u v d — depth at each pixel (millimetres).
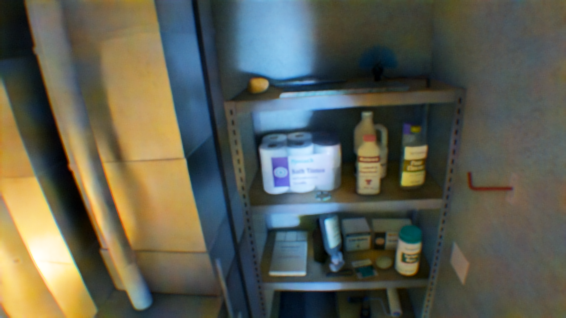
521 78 707
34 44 922
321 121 1480
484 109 907
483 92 905
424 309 1345
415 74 1358
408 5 1247
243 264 1524
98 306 1182
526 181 711
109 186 983
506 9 735
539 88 642
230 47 1375
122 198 1063
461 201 1100
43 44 756
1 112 847
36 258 1091
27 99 902
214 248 1180
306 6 1284
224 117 1425
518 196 746
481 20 871
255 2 1292
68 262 1076
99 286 1205
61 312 1443
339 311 1647
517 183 749
